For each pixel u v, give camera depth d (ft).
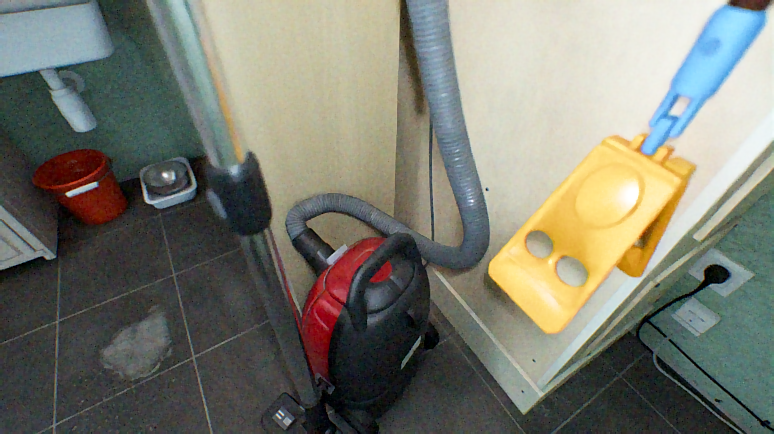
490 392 2.962
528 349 2.504
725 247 2.422
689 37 1.110
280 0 1.581
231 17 1.524
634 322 2.932
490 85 1.888
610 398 2.935
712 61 0.879
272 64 1.734
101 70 3.960
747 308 2.446
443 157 1.460
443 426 2.784
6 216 3.306
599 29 1.325
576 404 2.901
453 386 2.993
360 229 2.917
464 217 1.618
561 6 1.413
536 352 2.435
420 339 2.424
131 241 4.076
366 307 1.854
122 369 3.074
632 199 1.105
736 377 2.678
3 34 2.740
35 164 4.180
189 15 0.738
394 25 1.945
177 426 2.773
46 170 3.994
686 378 3.030
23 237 3.492
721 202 1.357
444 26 1.133
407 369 2.535
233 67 1.651
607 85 1.375
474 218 1.596
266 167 2.079
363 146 2.373
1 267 3.557
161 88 4.372
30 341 3.243
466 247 1.758
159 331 3.316
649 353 3.201
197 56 0.787
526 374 2.631
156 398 2.913
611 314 1.783
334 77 1.950
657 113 1.043
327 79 1.936
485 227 1.638
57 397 2.914
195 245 4.041
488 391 2.967
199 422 2.793
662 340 3.092
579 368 2.836
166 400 2.903
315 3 1.664
